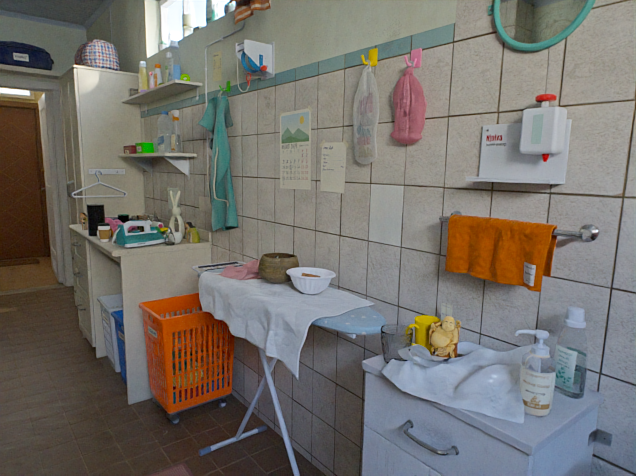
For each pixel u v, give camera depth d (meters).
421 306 1.452
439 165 1.349
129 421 2.343
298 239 1.965
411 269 1.471
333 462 1.904
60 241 4.848
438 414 1.017
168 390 2.232
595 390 1.058
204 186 2.694
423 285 1.438
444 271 1.368
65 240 4.814
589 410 0.994
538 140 1.052
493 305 1.248
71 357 3.101
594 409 1.037
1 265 5.794
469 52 1.240
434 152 1.360
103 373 2.874
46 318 3.871
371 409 1.194
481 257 1.172
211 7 2.479
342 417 1.828
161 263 2.504
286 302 1.505
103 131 3.356
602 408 1.049
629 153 0.964
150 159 3.392
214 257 2.665
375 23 1.503
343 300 1.559
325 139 1.761
